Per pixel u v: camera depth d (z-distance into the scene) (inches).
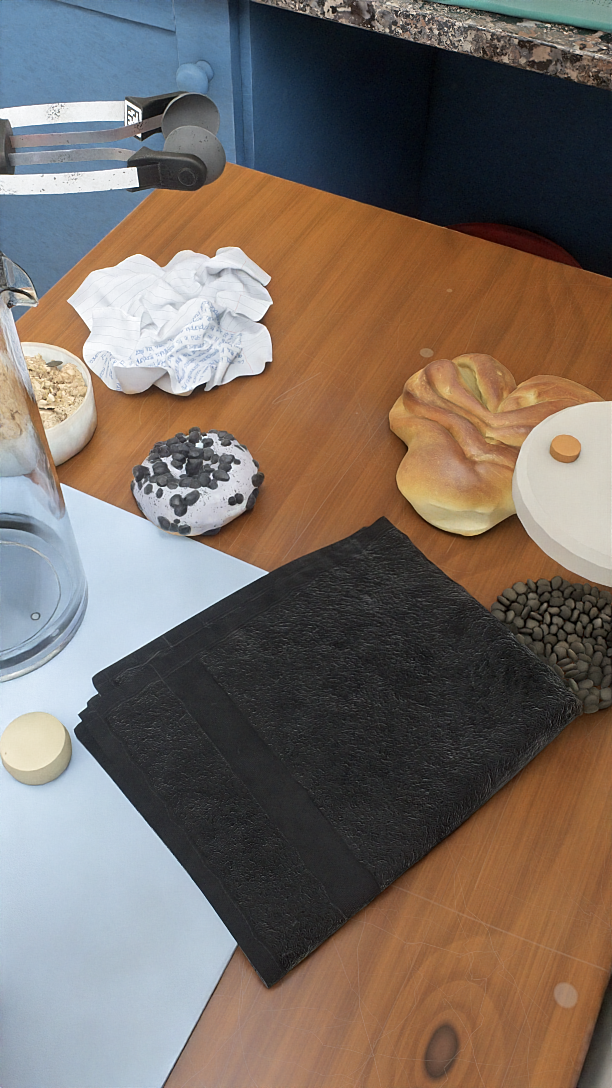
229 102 37.47
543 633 22.51
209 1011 18.01
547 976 18.42
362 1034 17.79
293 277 30.94
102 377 28.00
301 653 21.81
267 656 21.76
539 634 22.42
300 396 27.72
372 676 21.47
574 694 20.79
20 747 19.77
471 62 54.37
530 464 17.96
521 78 53.72
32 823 19.96
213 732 20.63
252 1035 17.77
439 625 22.30
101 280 28.97
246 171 34.49
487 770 20.13
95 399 27.58
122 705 20.99
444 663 21.76
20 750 19.73
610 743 21.32
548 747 21.25
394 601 22.71
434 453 24.33
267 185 33.98
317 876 18.91
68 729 21.24
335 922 18.51
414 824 19.59
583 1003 18.14
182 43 36.54
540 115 54.73
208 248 31.80
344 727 20.72
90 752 20.76
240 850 19.09
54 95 41.77
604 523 17.14
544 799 20.53
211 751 20.37
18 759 19.70
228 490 23.97
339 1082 17.32
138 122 24.75
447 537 24.71
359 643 21.95
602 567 16.77
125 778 20.06
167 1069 17.28
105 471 25.95
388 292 30.53
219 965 18.34
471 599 22.52
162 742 20.48
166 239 32.07
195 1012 17.84
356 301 30.25
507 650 21.40
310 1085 17.29
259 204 33.30
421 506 24.44
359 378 28.18
